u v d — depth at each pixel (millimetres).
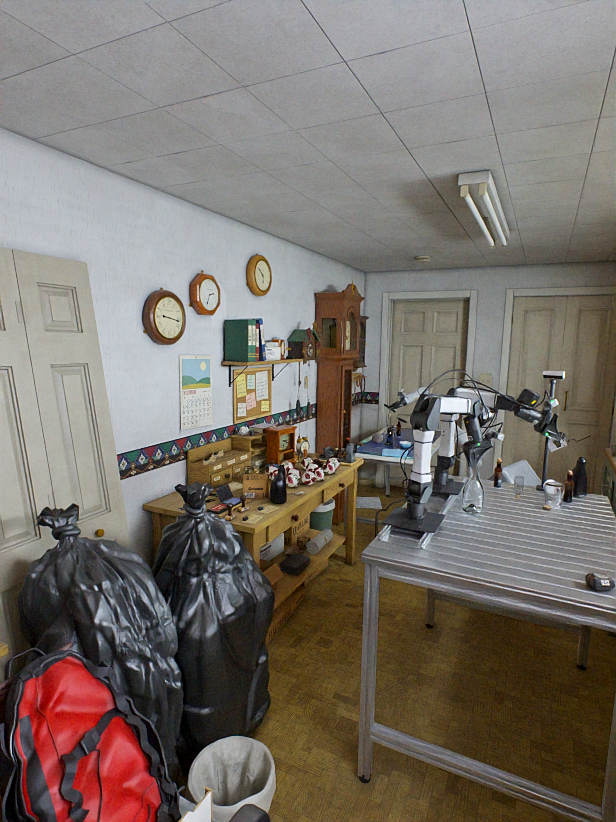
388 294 4866
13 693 834
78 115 1538
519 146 1725
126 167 2006
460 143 1706
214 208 2615
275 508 2335
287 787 1699
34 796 746
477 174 1976
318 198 2398
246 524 2134
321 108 1465
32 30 1114
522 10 1020
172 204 2401
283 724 1977
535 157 1825
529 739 1922
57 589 1431
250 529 2105
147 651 1399
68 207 1892
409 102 1420
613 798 1365
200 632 1621
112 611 1385
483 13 1031
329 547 3227
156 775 907
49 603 1422
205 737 1686
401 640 2545
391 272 4836
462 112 1475
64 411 1823
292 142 1723
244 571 1817
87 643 1344
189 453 2638
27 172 1735
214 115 1523
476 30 1088
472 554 1596
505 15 1036
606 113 1468
